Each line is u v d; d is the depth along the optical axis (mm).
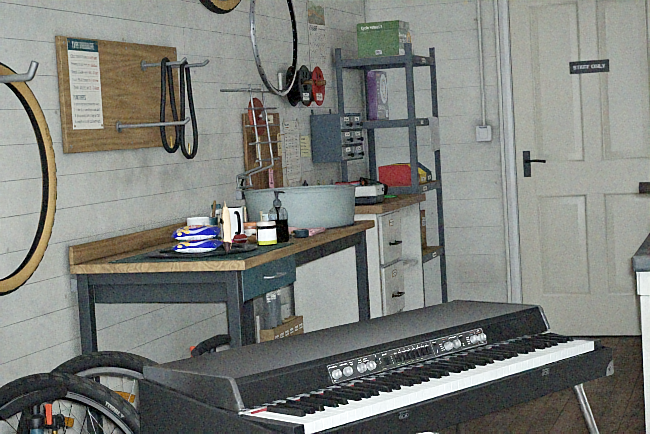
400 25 6991
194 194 5199
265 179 5922
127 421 3342
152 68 4823
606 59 7255
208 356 2867
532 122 7413
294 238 4724
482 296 7582
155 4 4910
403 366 2923
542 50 7366
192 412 2652
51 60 4154
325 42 6903
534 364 3028
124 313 4581
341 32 7194
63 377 3393
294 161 6361
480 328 3150
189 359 2842
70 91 4227
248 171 5233
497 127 7474
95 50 4398
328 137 6595
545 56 7364
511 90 7432
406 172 6994
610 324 7371
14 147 3925
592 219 7354
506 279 7531
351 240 5257
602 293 7371
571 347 3139
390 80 7644
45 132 3870
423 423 2702
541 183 7425
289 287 6237
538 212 7450
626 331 7347
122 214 4592
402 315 3316
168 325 4925
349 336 3031
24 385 3423
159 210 4883
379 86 7061
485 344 3141
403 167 6997
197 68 5269
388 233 6212
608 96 7275
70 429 4191
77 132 4263
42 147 3918
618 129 7273
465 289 7610
